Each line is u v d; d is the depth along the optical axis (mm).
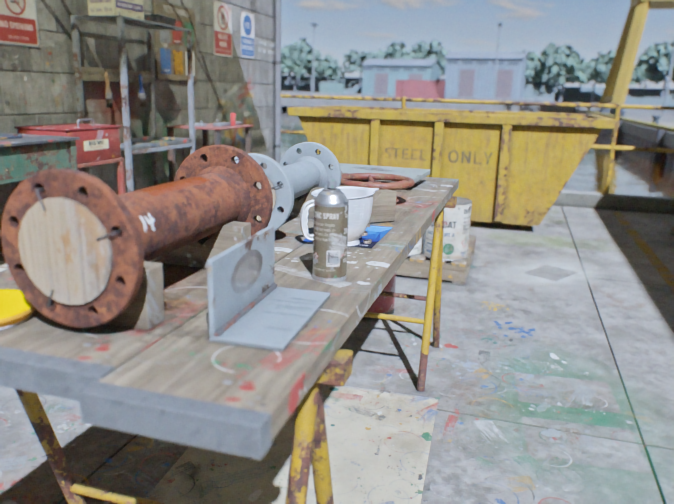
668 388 2397
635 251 4565
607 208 6294
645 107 6026
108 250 787
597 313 3215
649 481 1805
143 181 4496
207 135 5117
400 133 5185
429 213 1797
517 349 2719
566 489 1753
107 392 692
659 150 6079
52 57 3516
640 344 2823
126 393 691
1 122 3215
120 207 777
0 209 3262
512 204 5053
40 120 3475
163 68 4561
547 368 2542
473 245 4123
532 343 2796
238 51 5761
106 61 3970
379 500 1684
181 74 4807
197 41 5034
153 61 4469
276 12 6429
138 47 4281
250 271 943
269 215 1206
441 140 5055
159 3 4435
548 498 1715
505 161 4947
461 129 5032
